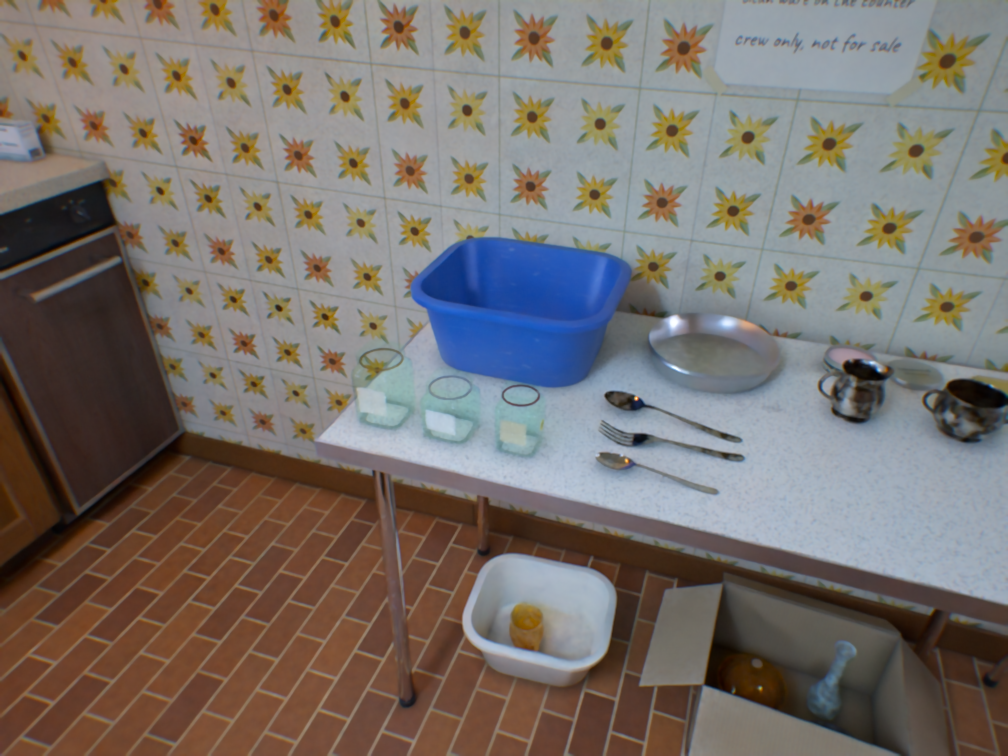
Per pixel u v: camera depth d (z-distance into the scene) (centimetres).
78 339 179.1
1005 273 124.8
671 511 98.9
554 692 158.9
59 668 163.0
